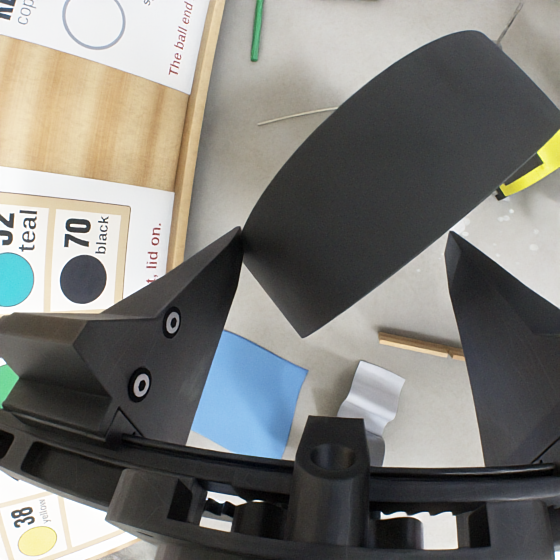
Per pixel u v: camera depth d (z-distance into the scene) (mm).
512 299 78
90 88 258
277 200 104
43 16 210
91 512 322
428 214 84
